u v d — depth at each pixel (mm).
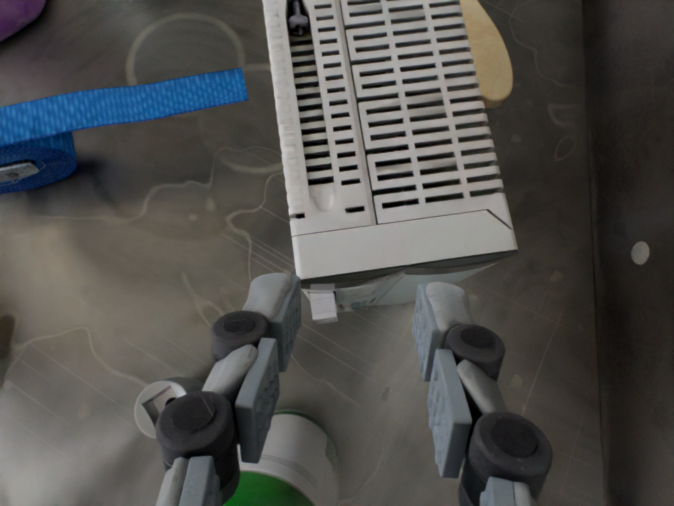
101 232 292
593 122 327
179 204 297
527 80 319
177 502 61
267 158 304
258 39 324
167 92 252
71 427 266
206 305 282
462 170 141
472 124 147
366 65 149
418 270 140
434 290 112
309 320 281
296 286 116
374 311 283
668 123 248
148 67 319
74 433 265
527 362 277
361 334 279
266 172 302
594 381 274
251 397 79
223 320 98
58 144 261
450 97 147
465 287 286
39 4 317
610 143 303
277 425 220
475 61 282
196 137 307
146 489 259
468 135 144
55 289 284
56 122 245
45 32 324
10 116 245
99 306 282
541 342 279
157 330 279
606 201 302
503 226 138
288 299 108
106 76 317
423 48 151
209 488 65
